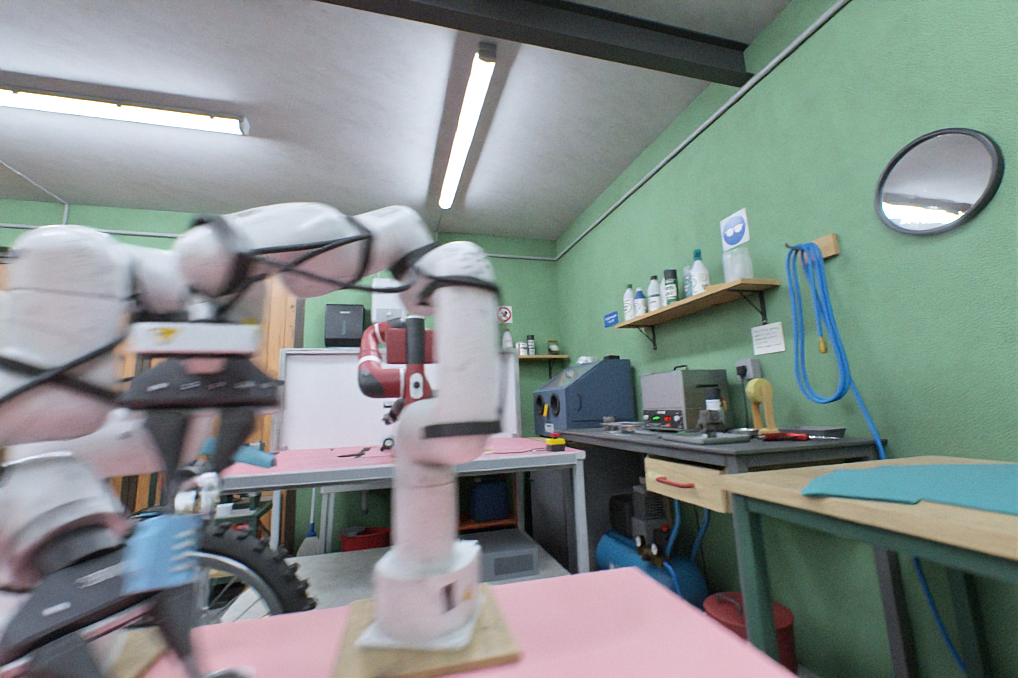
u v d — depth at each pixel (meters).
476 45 1.895
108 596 0.343
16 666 0.295
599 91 2.203
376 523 3.321
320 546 2.702
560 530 2.535
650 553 1.830
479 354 0.503
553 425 2.797
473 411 0.488
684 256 2.350
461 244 0.533
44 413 0.370
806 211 1.664
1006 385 1.119
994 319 1.143
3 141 2.421
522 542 2.157
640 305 2.504
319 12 1.711
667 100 2.287
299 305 3.540
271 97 2.160
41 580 0.331
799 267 1.689
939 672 1.247
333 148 2.596
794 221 1.713
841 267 1.532
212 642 0.544
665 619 0.560
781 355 1.762
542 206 3.457
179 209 3.285
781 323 1.764
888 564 1.323
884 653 1.385
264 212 0.453
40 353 0.375
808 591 1.637
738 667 0.455
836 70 1.558
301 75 2.027
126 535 1.057
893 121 1.379
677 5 1.738
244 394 0.407
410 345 1.895
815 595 1.610
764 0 1.730
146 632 0.553
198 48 1.858
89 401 0.398
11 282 0.380
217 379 0.406
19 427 0.359
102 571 0.356
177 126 2.243
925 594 1.247
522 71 2.052
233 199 3.163
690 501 1.423
